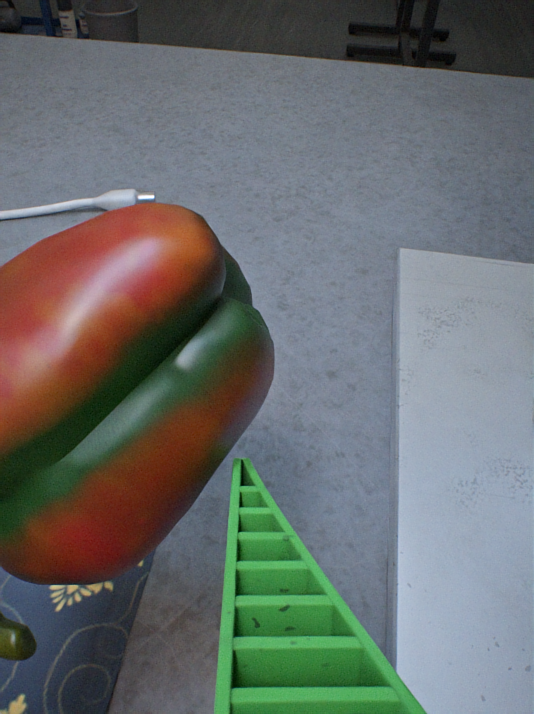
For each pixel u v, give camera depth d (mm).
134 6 2386
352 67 618
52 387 107
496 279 346
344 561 240
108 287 110
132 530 122
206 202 426
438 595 215
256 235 398
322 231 404
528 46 3124
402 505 240
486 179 459
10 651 125
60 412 108
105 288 110
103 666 209
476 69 2862
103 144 485
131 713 200
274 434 283
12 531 115
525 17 3489
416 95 570
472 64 2908
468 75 611
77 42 653
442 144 499
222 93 562
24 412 106
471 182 455
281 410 294
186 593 229
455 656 200
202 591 230
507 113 547
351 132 510
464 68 2866
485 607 212
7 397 106
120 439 115
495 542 230
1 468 109
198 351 121
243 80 586
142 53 633
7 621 131
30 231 396
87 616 221
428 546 228
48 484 114
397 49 2871
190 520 251
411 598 214
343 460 274
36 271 114
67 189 435
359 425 288
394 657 200
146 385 118
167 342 117
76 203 406
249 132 506
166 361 120
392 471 260
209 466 130
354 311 347
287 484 264
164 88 568
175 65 610
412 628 206
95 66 604
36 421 107
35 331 108
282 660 83
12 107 532
